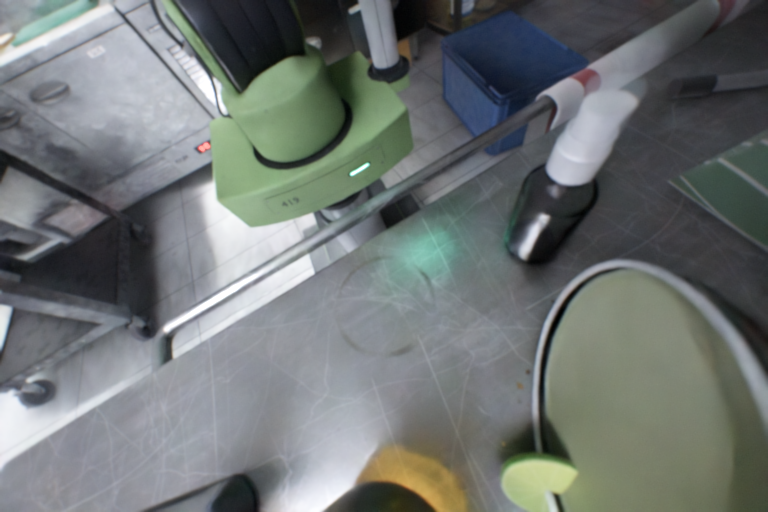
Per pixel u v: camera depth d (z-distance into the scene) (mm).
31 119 1150
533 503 132
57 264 1387
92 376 1245
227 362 210
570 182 129
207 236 1520
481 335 181
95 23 1046
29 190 1318
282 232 1413
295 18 341
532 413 155
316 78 395
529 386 162
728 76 221
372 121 478
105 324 1127
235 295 264
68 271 1341
